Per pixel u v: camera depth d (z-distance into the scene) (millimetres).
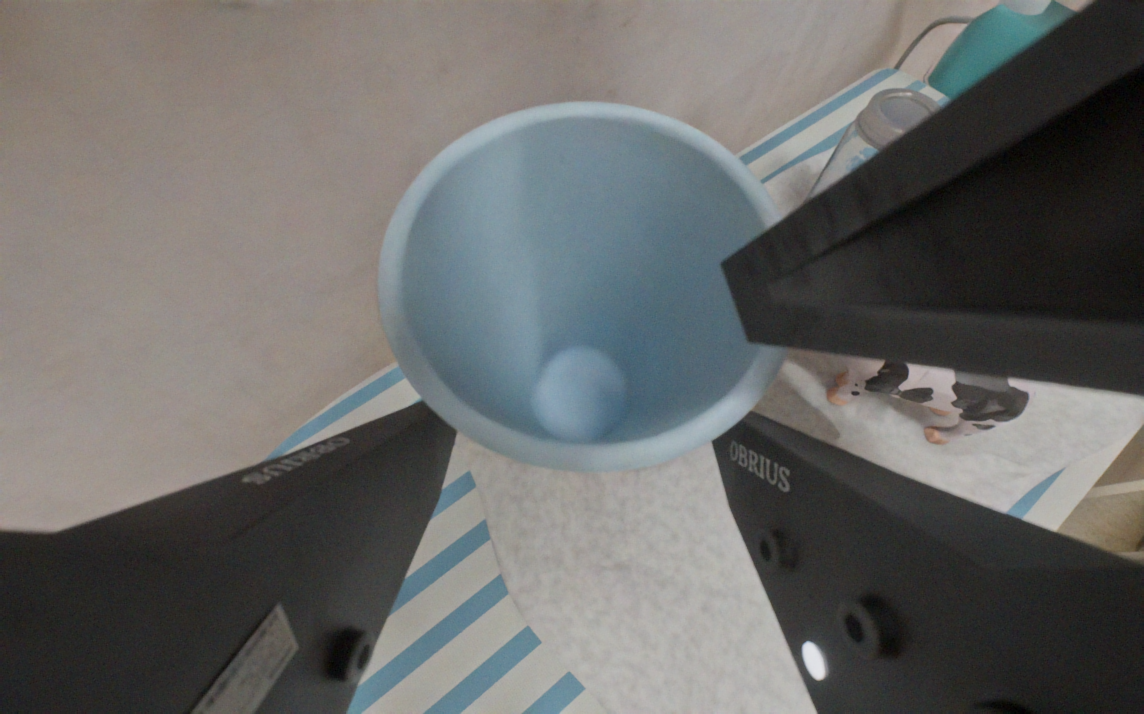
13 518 300
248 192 239
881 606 51
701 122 455
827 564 60
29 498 296
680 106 414
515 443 65
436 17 233
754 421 81
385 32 224
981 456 309
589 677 255
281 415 391
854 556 56
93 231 210
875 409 323
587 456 64
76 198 198
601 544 285
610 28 304
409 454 74
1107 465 310
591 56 311
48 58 164
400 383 331
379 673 256
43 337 230
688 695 252
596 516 292
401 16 223
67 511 324
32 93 167
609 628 265
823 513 61
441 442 87
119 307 242
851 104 461
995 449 311
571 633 264
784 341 51
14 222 191
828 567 60
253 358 325
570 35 289
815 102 583
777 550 67
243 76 202
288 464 58
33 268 207
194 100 198
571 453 65
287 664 50
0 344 221
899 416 321
